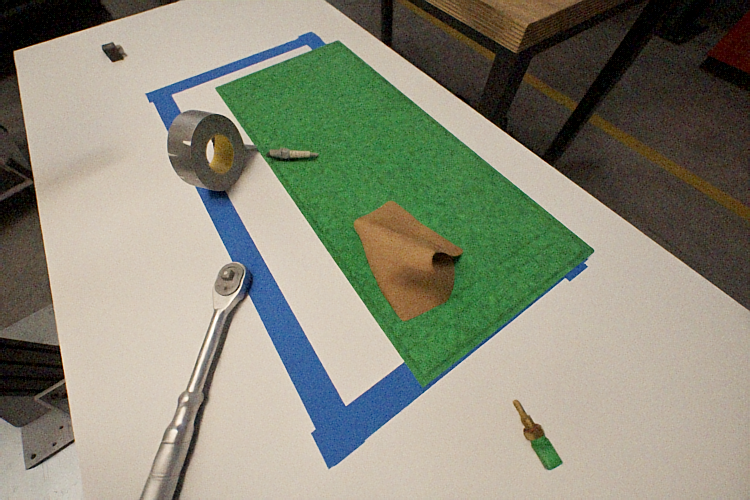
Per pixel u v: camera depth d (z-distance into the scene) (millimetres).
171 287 378
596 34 1961
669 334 332
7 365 418
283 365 328
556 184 440
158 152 498
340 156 475
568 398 305
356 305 359
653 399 302
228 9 737
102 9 2345
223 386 320
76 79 609
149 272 389
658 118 1555
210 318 356
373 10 2208
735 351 322
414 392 311
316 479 278
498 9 444
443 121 514
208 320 355
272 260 392
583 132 1521
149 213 436
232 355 335
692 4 1824
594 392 306
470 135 495
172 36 681
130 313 362
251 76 589
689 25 1941
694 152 1432
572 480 272
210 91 576
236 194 449
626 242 390
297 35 667
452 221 409
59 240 417
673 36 1884
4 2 1636
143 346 343
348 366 326
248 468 284
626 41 782
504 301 352
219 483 279
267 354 334
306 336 343
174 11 740
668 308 346
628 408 299
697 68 1752
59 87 597
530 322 343
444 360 322
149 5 2354
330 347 336
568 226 404
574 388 309
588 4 467
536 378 314
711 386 306
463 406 304
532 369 319
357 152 479
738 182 1337
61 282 386
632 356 322
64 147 510
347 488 274
